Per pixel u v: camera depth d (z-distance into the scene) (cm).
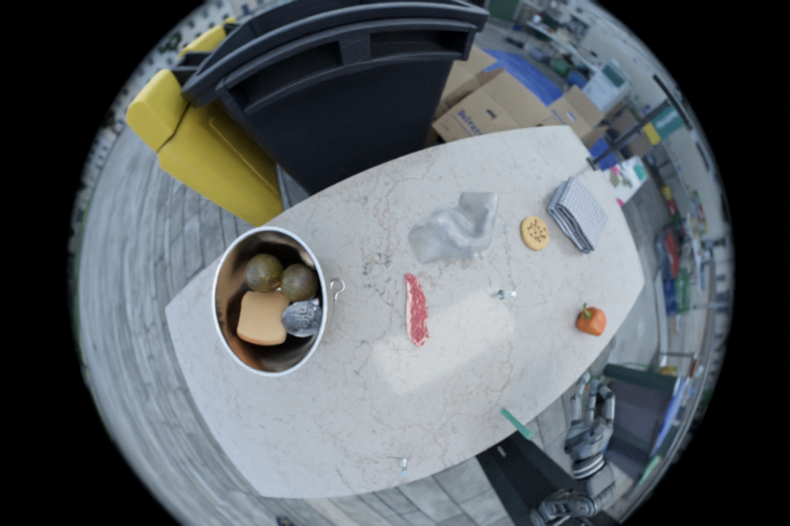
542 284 41.4
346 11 14.5
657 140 68.4
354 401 37.1
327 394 37.1
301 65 26.1
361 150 69.9
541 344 39.6
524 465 42.7
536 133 48.1
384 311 39.8
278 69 24.1
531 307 40.6
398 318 39.7
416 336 38.3
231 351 25.7
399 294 40.3
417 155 44.6
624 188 91.4
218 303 27.7
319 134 52.4
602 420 13.9
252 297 33.7
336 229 41.6
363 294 40.1
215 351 36.8
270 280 31.1
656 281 125.9
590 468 11.5
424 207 42.8
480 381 38.3
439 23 18.7
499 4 136.9
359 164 78.7
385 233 41.8
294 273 31.4
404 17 18.7
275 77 25.8
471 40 23.2
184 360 35.4
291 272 31.5
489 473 48.1
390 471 34.5
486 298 40.6
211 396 34.7
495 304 40.5
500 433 36.4
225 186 43.9
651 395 52.6
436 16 18.7
